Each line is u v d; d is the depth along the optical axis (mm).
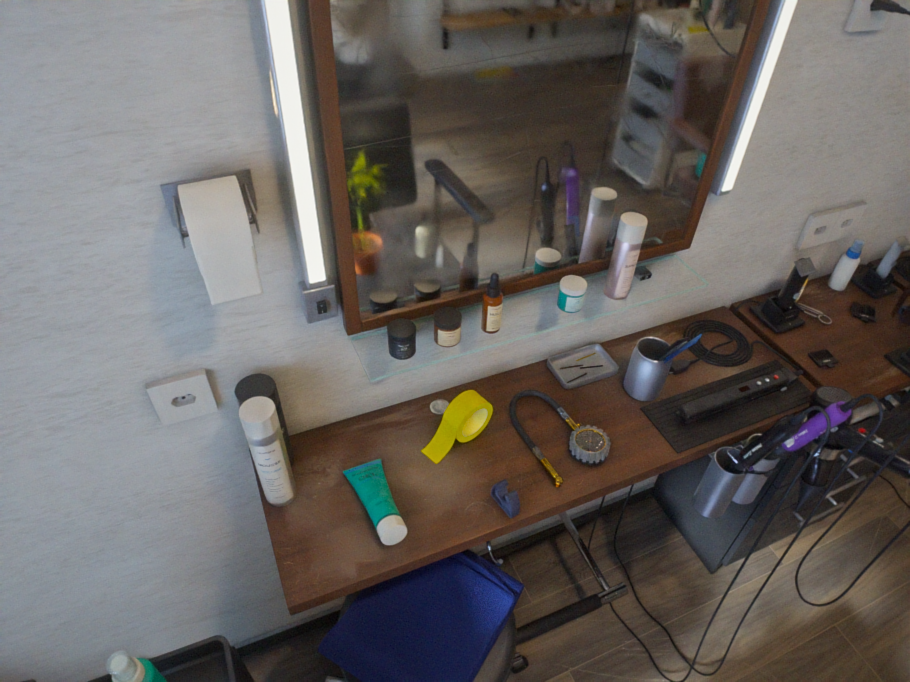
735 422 1201
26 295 784
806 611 1742
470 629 1115
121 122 702
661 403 1232
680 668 1623
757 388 1226
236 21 683
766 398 1249
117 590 1243
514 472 1106
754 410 1223
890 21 1087
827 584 1802
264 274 910
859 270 1591
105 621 1293
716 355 1339
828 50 1073
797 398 1250
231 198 711
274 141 789
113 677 660
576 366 1298
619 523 1760
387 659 1072
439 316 1023
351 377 1120
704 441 1165
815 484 1244
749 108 1045
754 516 1585
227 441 1098
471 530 1021
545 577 1802
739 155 1108
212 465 1121
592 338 1339
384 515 981
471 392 1130
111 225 772
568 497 1072
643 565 1837
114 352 890
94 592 1218
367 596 1152
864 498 2024
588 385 1266
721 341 1375
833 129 1216
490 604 1151
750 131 1079
